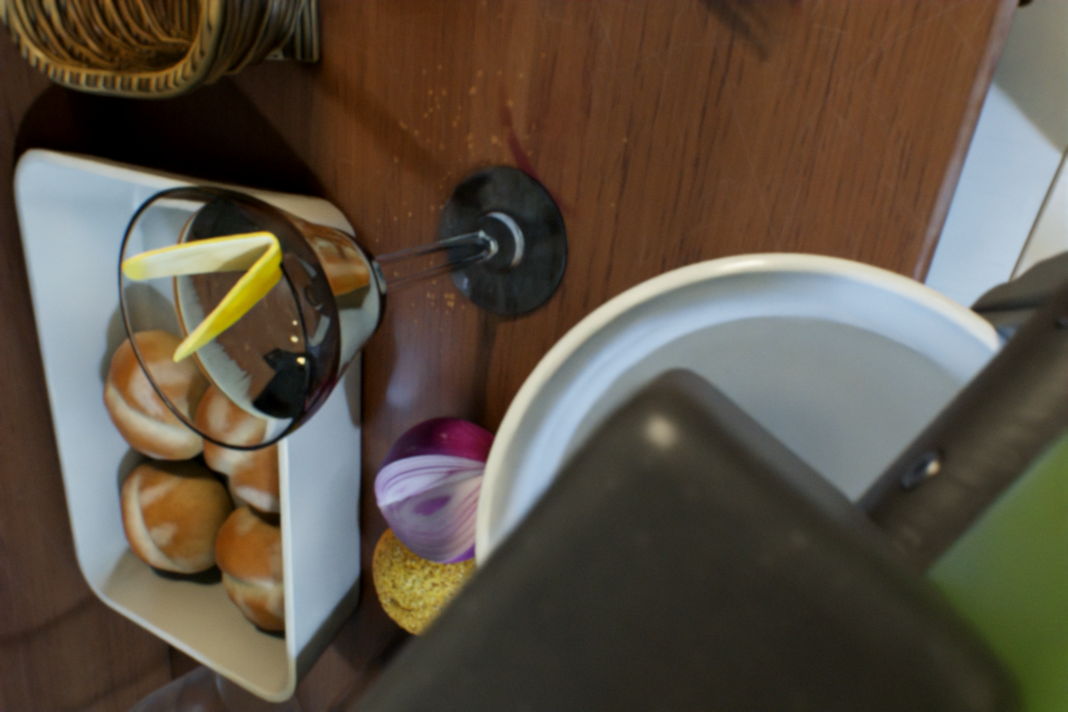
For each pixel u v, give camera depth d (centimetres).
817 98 26.0
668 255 30.3
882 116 25.2
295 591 38.2
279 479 38.6
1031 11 91.0
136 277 16.4
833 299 10.6
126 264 15.8
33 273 40.6
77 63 34.5
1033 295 8.8
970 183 99.3
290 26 34.2
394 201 36.1
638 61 28.6
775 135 27.0
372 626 46.7
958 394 6.5
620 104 29.4
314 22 34.6
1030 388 5.3
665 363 15.4
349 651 48.6
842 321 12.0
